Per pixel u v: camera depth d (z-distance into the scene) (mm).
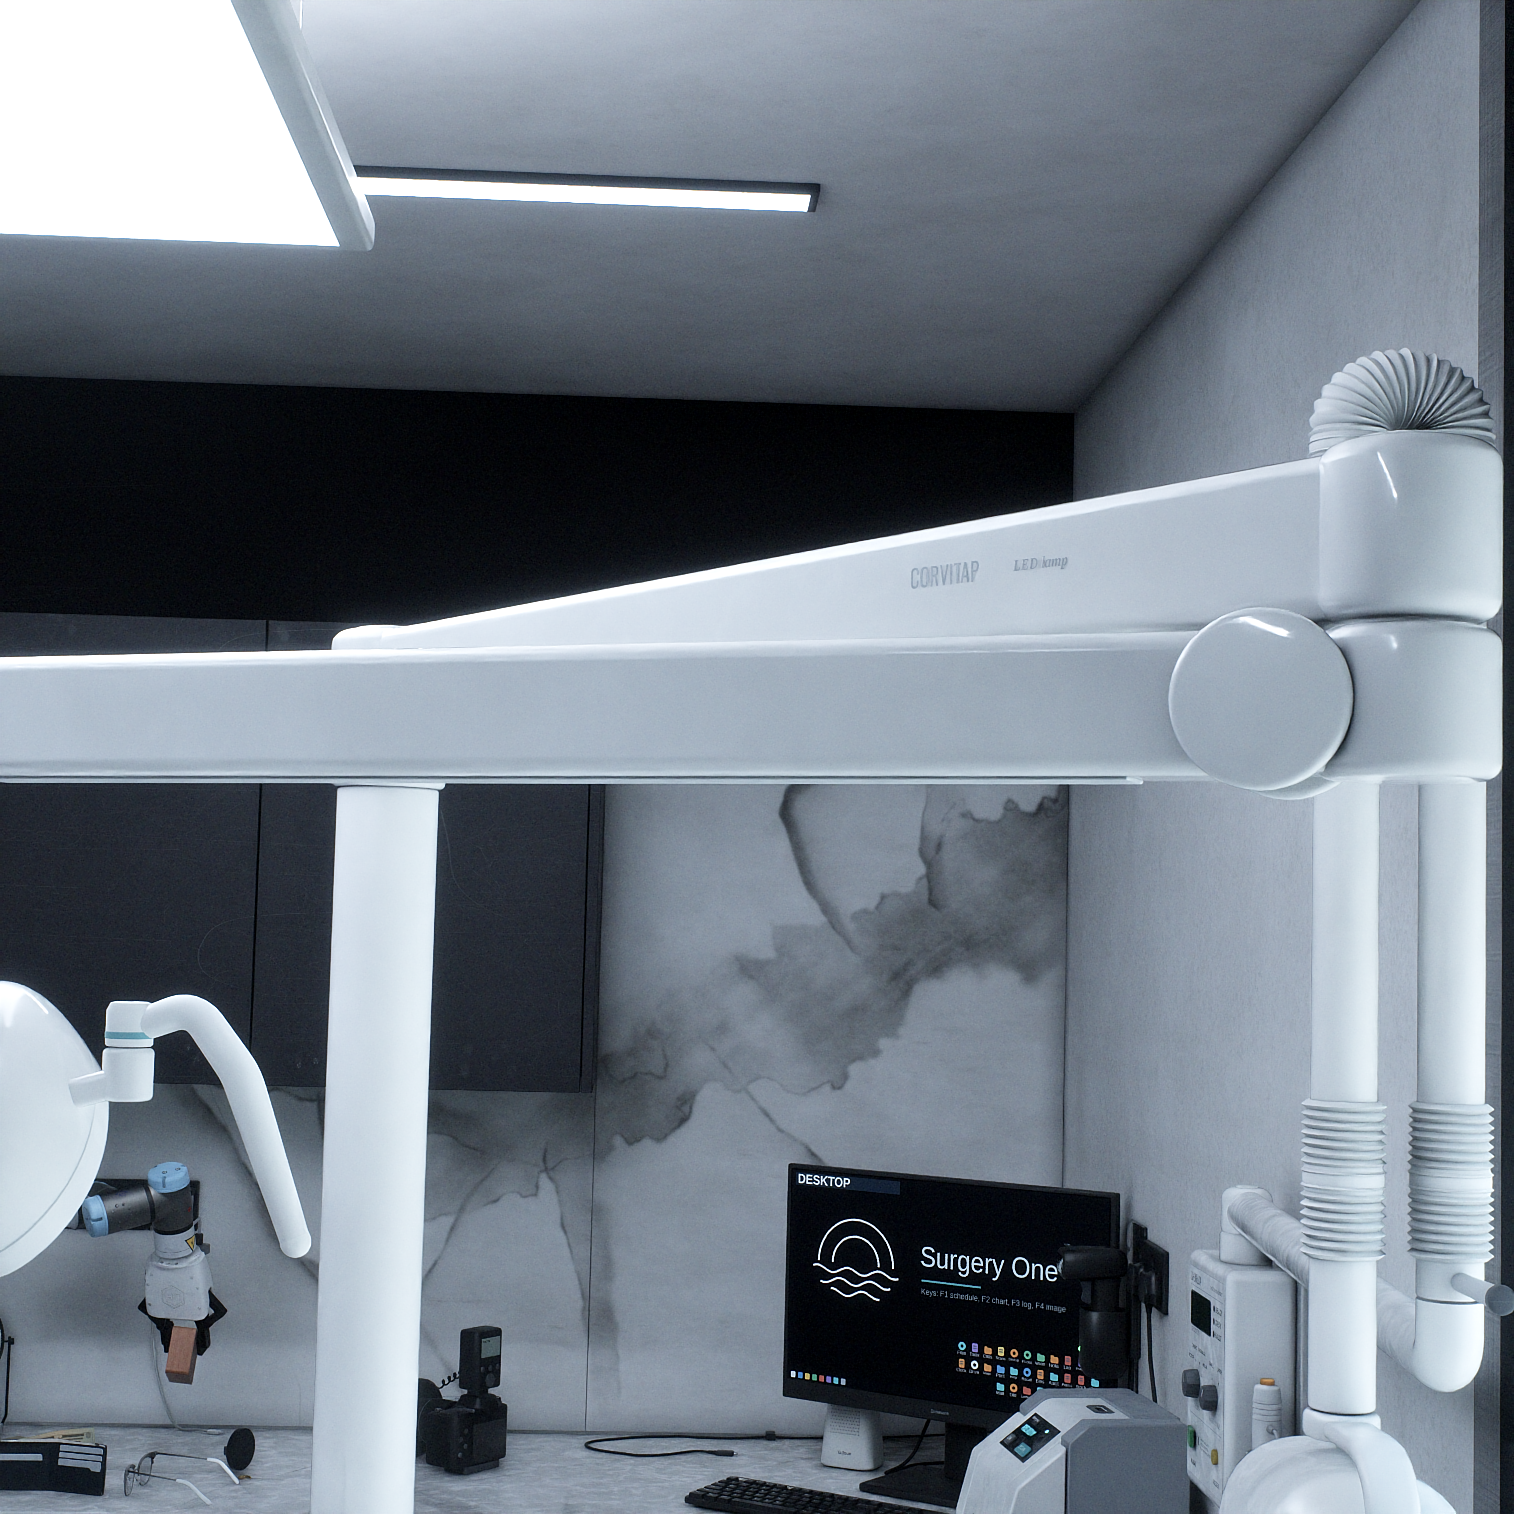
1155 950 3573
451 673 1169
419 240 3394
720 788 4315
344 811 1538
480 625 1452
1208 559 1069
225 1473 3855
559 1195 4251
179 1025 1304
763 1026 4289
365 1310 1505
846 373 4135
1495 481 1008
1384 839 2481
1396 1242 2404
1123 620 1103
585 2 2503
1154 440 3686
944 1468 3894
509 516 4341
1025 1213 3768
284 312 3817
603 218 3266
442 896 3931
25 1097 1273
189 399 4329
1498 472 1011
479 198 3145
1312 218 2825
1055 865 4333
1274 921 2904
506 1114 4257
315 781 1222
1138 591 1096
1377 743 992
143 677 1235
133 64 1832
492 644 1442
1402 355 1843
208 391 4332
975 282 3538
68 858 3908
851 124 2860
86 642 3933
